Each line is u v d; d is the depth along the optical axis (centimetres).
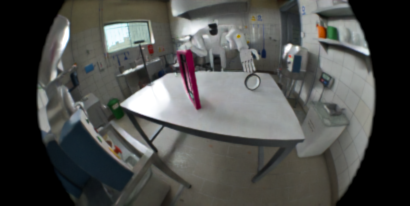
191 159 91.9
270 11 183.8
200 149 102.5
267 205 36.0
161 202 47.5
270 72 283.2
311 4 43.3
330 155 33.4
